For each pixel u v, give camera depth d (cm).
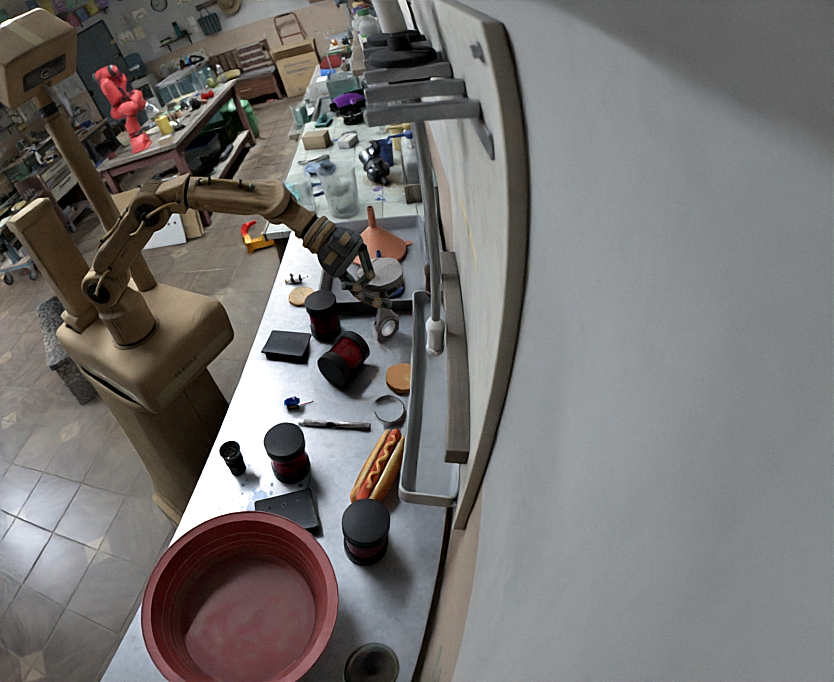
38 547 203.2
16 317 401.7
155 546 173.3
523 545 15.3
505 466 22.9
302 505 65.8
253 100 563.3
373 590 51.9
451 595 36.5
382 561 53.9
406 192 102.9
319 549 52.2
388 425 67.6
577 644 5.9
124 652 65.1
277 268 258.1
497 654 14.1
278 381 88.4
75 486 219.6
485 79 13.6
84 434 244.0
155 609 59.7
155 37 560.1
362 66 84.4
